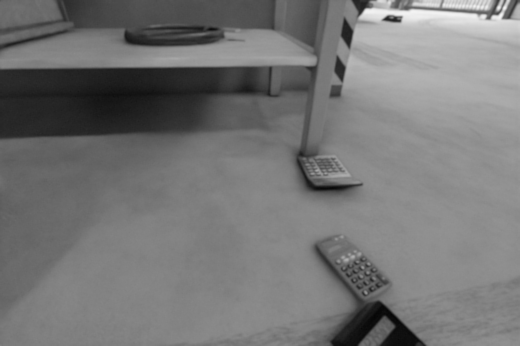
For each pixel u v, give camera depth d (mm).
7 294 367
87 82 1061
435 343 323
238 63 537
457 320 347
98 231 466
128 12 946
